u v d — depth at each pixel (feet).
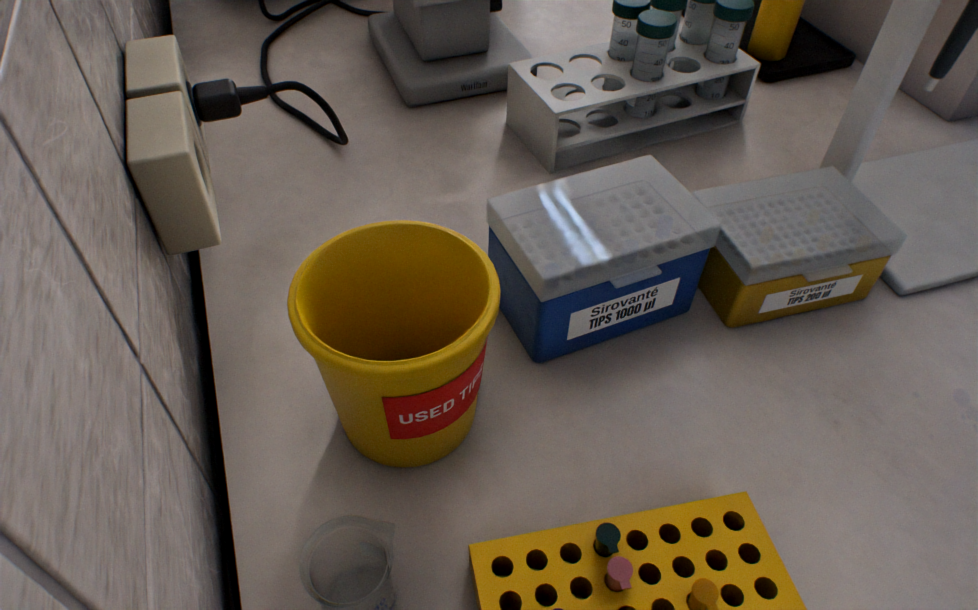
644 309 1.646
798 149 2.229
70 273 0.914
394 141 2.261
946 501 1.398
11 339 0.687
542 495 1.407
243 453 1.473
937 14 2.277
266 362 1.640
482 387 1.590
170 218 1.528
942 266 1.805
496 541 1.246
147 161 1.419
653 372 1.619
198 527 1.258
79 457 0.783
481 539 1.344
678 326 1.716
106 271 1.087
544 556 1.241
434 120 2.345
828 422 1.526
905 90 2.458
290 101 2.428
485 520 1.371
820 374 1.615
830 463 1.457
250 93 1.815
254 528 1.360
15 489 0.617
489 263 1.299
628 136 2.263
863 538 1.345
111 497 0.852
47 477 0.688
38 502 0.655
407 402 1.230
